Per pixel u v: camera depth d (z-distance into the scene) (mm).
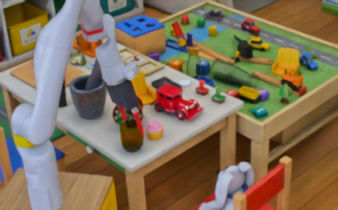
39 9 3972
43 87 1609
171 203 2667
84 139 2162
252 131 2364
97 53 1902
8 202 1841
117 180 2819
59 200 1800
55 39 1584
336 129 3080
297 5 4424
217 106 2284
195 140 2229
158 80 2434
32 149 1705
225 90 2575
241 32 3043
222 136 2374
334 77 2592
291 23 4168
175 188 2751
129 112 2154
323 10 4317
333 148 2947
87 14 1741
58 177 1780
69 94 2410
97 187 1883
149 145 2093
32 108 1659
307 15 4268
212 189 2733
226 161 2416
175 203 2665
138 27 2826
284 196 2064
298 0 4501
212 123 2211
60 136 3137
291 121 2454
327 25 4117
